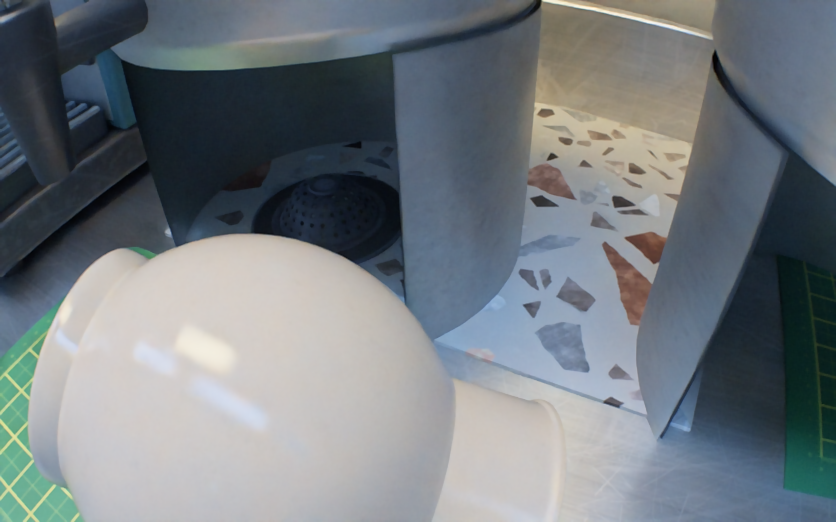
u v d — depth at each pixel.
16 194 0.358
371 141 0.489
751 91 0.166
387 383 0.151
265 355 0.136
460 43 0.217
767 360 0.301
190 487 0.122
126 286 0.156
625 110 0.510
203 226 0.404
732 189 0.189
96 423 0.129
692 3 0.442
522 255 0.374
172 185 0.370
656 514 0.237
